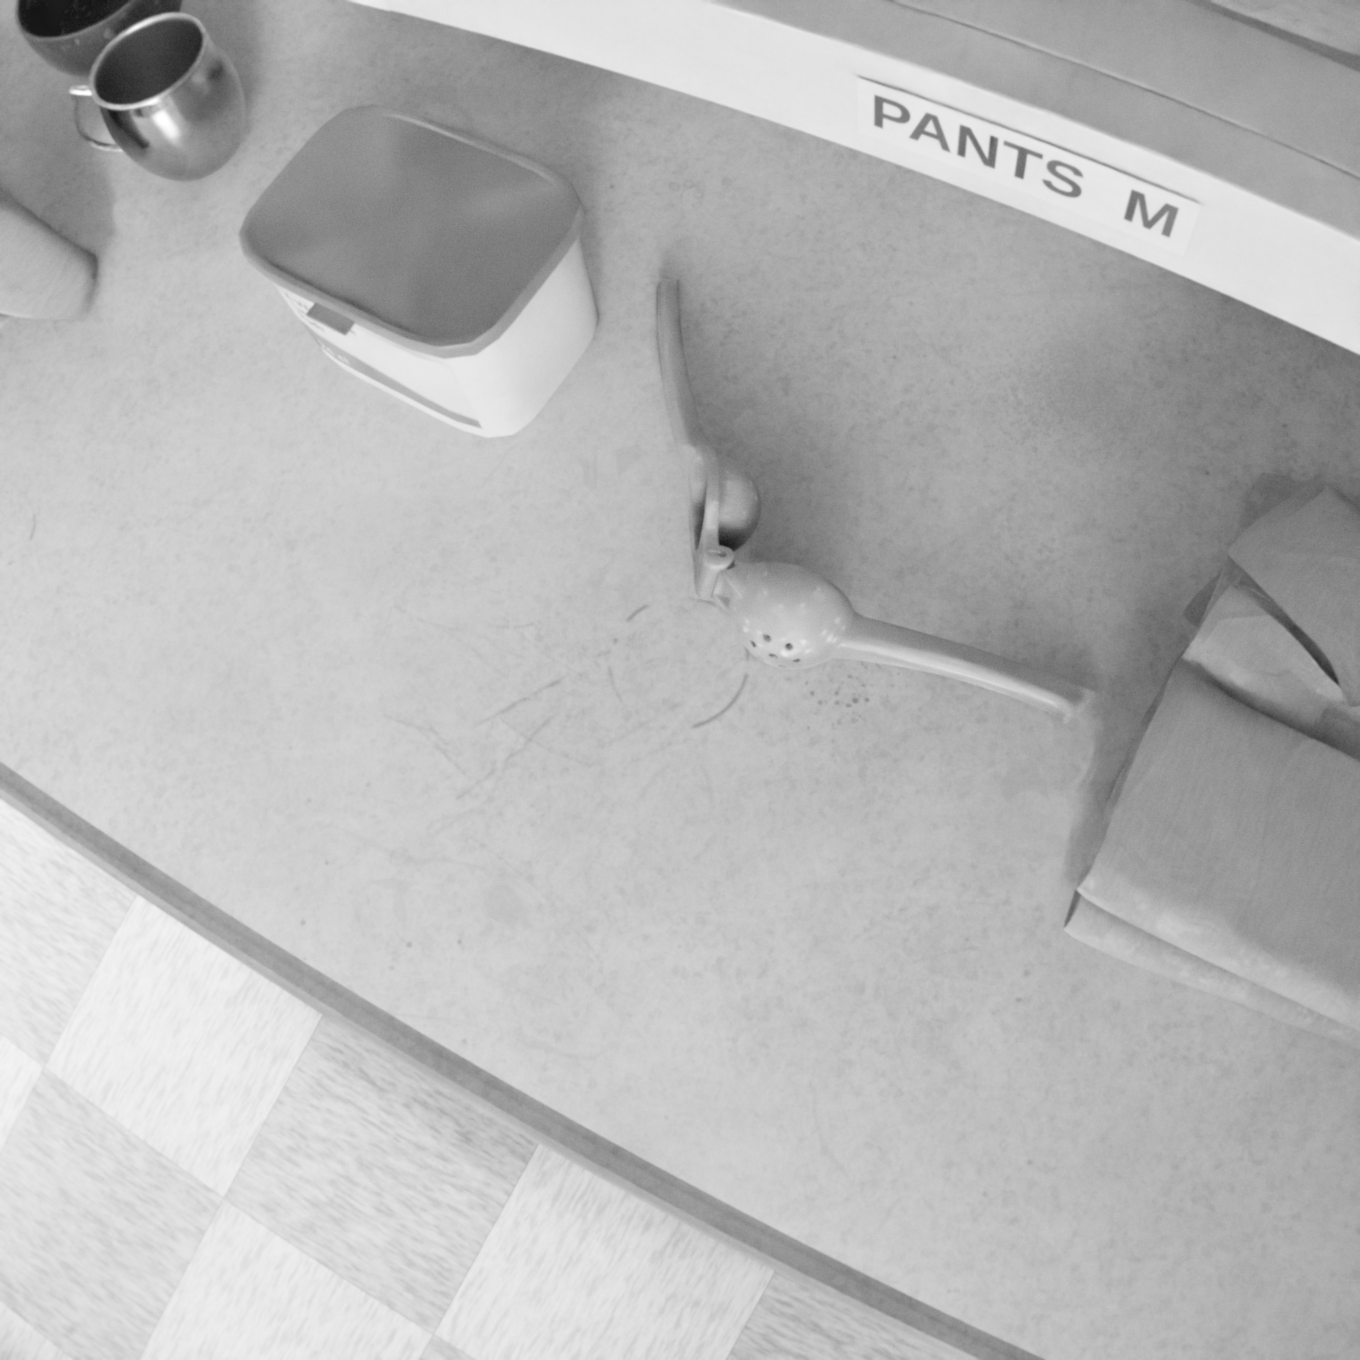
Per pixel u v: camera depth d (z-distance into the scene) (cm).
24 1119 154.6
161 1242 148.3
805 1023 62.7
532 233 65.5
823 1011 62.8
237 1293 145.6
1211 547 68.0
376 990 65.3
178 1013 157.2
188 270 80.9
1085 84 27.9
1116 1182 58.8
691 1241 143.3
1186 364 71.5
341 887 67.1
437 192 67.1
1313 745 54.7
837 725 67.2
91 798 70.1
